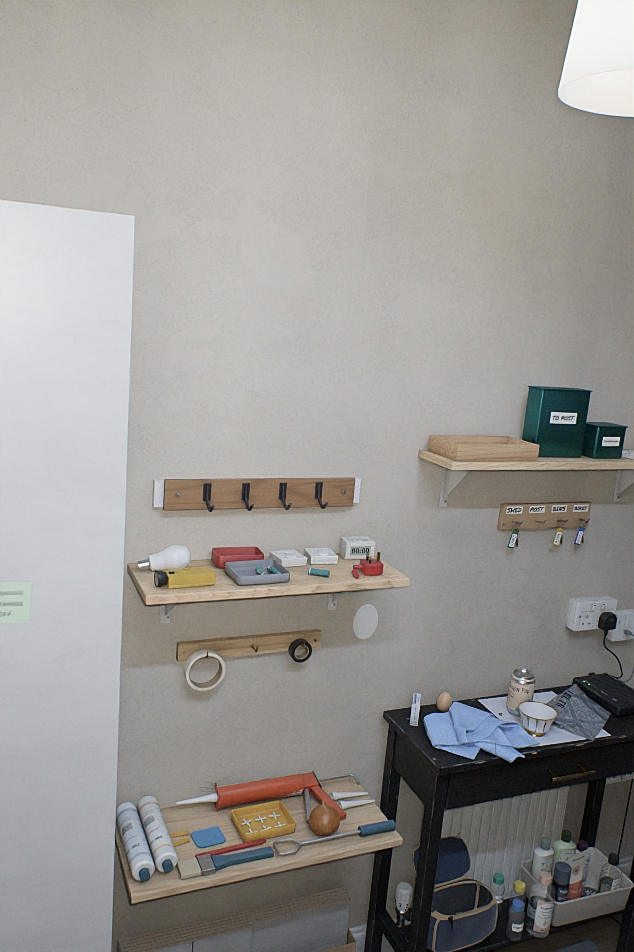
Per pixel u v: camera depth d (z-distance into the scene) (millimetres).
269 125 1684
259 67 1650
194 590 1643
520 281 2011
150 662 1852
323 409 1879
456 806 1956
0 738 1447
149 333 1684
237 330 1756
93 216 1311
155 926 2018
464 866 2219
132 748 1883
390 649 2110
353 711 2108
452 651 2193
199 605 1868
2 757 1456
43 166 1536
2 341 1300
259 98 1664
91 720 1507
